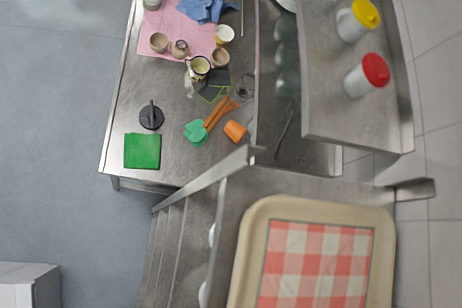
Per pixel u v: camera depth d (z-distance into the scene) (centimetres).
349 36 64.9
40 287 148.6
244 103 144.4
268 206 53.3
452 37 47.3
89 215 215.7
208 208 92.1
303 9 66.3
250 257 51.6
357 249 51.6
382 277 49.6
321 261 51.2
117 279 204.9
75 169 223.6
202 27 154.3
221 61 148.2
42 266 189.1
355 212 52.6
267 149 88.5
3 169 222.7
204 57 139.5
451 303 40.4
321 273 50.6
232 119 142.3
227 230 55.8
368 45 64.6
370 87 61.6
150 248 191.5
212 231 83.8
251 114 143.1
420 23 55.1
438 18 50.6
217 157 137.9
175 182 135.0
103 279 204.8
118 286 203.7
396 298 50.3
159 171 136.1
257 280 50.7
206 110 143.2
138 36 152.4
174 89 145.6
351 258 51.1
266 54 96.4
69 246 210.1
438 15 50.6
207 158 137.7
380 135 58.6
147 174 135.7
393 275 52.7
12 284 123.1
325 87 61.2
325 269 50.8
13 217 214.3
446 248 42.8
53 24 253.0
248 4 159.0
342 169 83.0
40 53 246.1
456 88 45.6
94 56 245.7
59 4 258.2
